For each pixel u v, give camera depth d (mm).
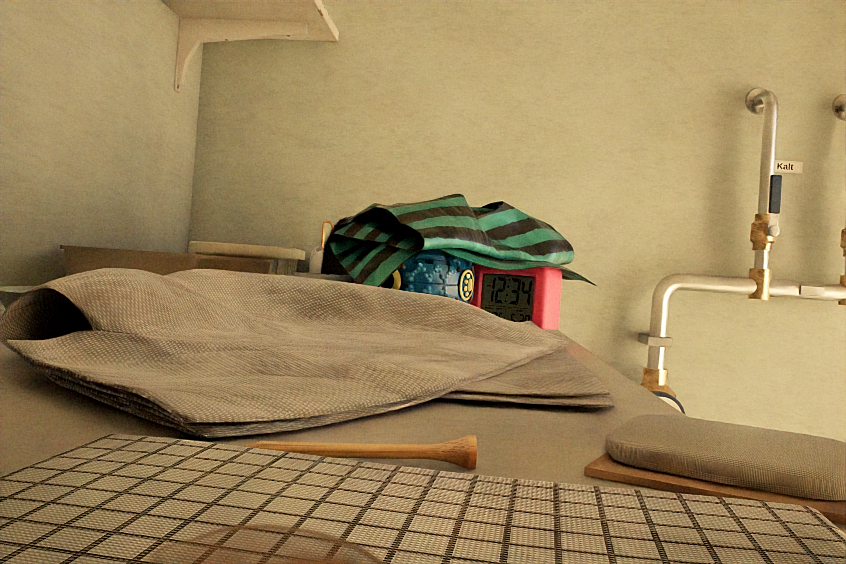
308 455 228
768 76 1228
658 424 293
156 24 1108
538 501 199
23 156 805
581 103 1251
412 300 608
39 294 417
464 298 690
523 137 1258
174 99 1196
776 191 1133
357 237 688
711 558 163
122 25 1004
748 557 164
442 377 388
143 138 1096
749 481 237
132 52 1040
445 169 1268
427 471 221
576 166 1252
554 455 283
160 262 772
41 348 364
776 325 1228
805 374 1225
